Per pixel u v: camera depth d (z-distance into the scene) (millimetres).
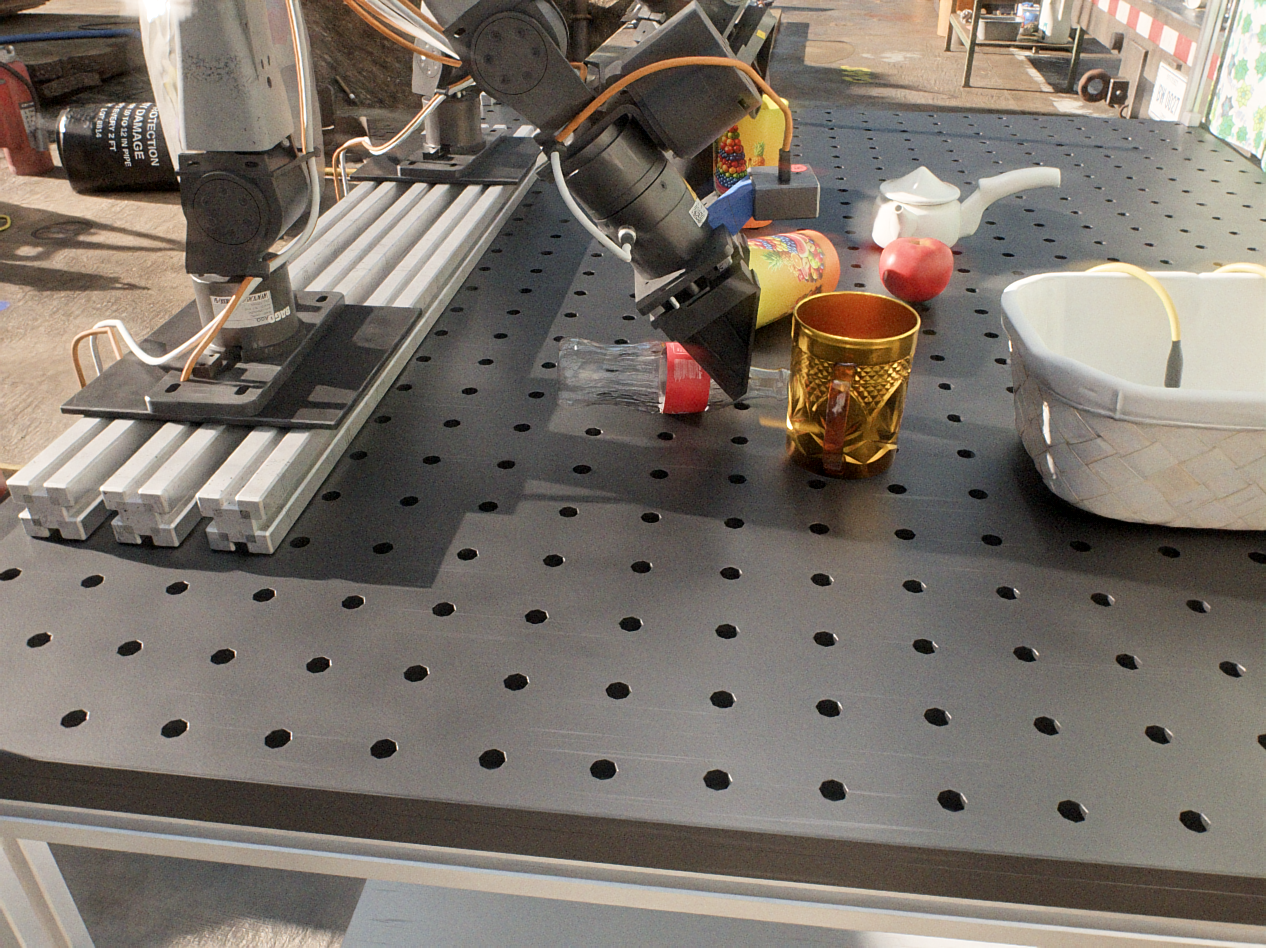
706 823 446
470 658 536
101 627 556
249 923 1375
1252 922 438
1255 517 617
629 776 469
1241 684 518
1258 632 552
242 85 616
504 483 680
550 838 463
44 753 479
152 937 1356
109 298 3241
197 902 1402
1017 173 1016
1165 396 558
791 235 892
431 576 595
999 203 1198
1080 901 443
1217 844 436
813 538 627
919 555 612
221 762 475
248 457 630
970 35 5825
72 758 477
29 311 3155
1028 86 5998
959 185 1260
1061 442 621
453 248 948
